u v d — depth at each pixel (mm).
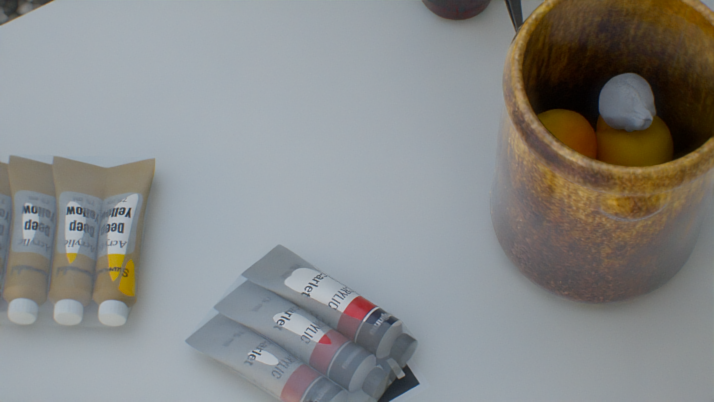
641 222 1415
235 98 1647
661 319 1556
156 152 1622
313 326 1514
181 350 1540
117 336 1545
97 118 1637
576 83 1548
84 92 1649
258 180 1611
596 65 1529
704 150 1363
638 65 1521
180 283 1567
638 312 1559
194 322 1552
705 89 1474
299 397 1487
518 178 1442
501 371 1534
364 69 1662
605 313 1558
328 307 1523
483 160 1622
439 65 1664
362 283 1569
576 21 1464
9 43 1670
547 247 1482
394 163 1620
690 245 1520
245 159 1620
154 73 1658
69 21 1681
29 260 1534
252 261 1577
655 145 1531
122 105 1643
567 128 1521
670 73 1506
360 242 1586
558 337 1548
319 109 1643
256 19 1684
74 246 1542
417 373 1533
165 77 1656
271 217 1595
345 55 1668
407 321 1554
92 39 1673
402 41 1675
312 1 1693
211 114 1640
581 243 1451
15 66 1660
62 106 1642
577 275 1500
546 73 1510
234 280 1569
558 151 1364
